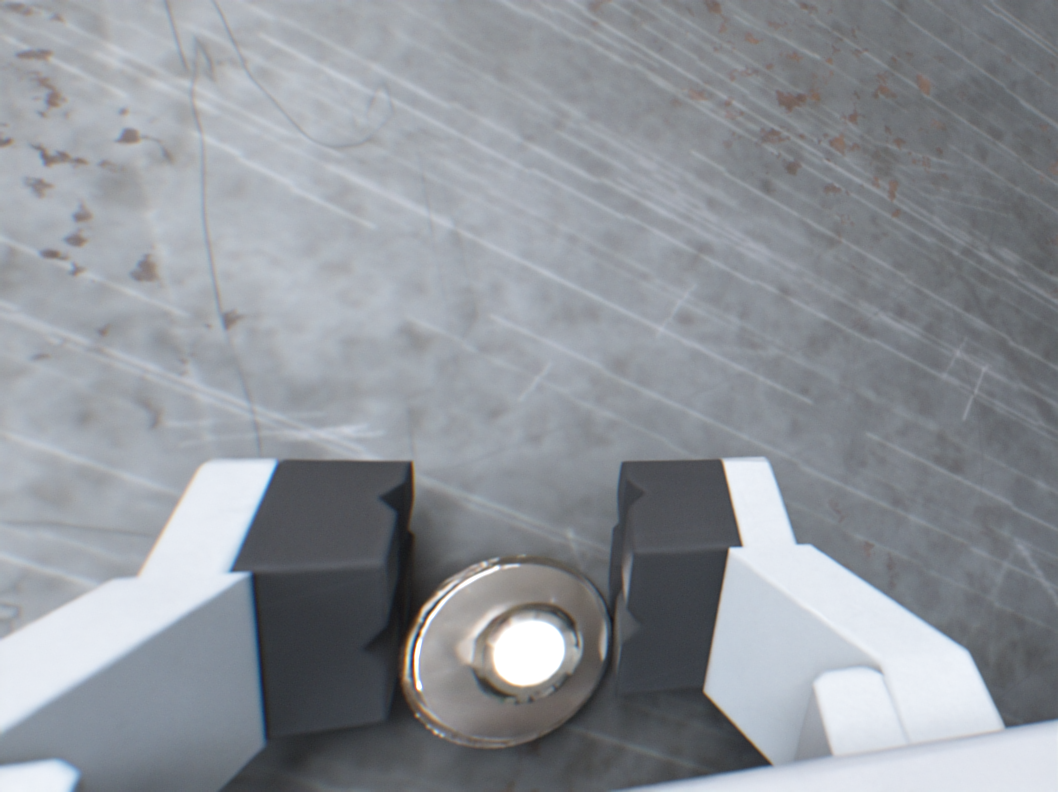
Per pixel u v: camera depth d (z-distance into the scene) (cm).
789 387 11.8
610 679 9.9
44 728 5.4
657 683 8.7
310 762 8.5
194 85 9.4
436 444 9.6
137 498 8.3
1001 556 12.7
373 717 7.7
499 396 10.0
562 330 10.6
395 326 9.7
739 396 11.4
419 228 10.1
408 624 9.1
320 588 6.9
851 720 6.7
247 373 9.0
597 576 10.1
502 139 10.8
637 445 10.7
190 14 9.5
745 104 12.5
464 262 10.2
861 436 12.1
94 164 8.8
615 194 11.3
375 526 7.4
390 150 10.1
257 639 6.9
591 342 10.7
